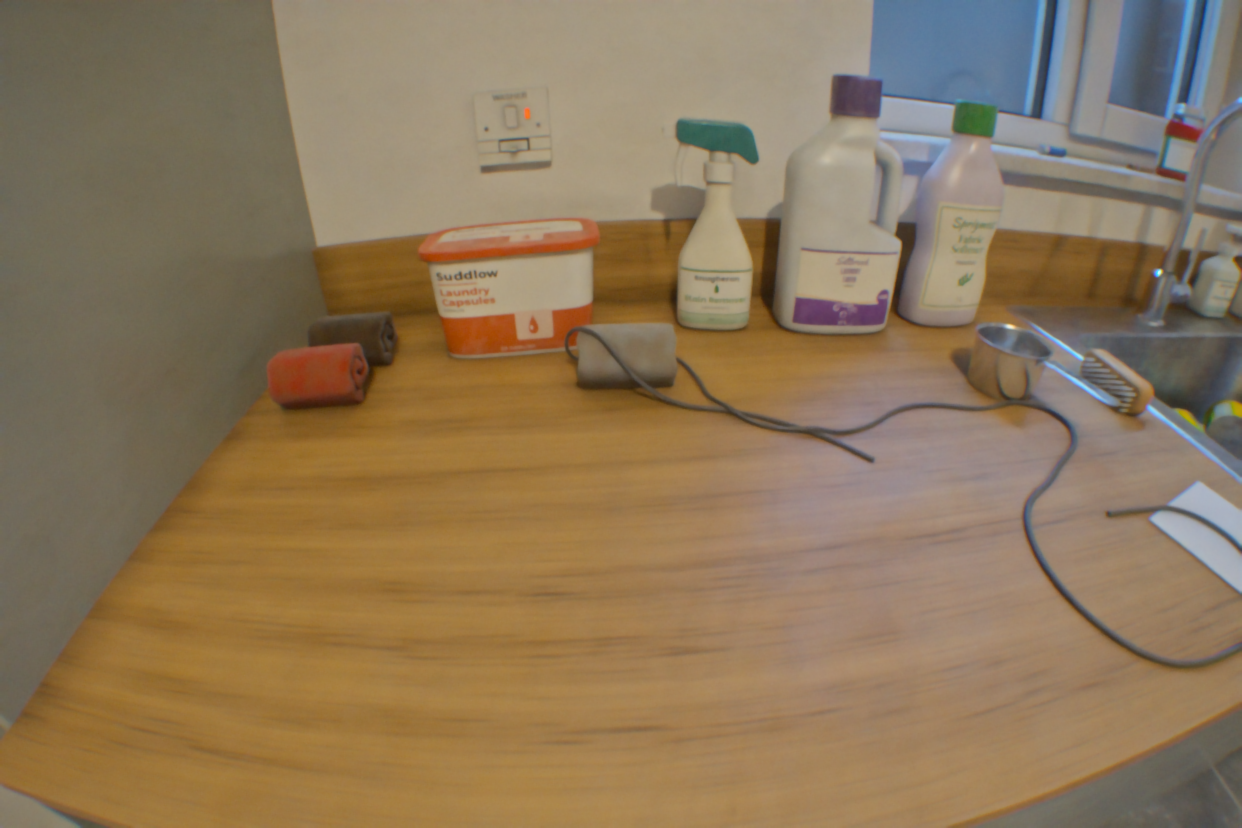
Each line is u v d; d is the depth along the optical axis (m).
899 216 0.644
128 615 0.266
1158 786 0.504
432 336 0.608
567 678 0.249
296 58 0.514
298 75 0.525
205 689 0.231
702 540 0.327
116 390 0.311
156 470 0.349
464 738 0.221
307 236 0.607
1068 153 0.691
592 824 0.187
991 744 0.194
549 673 0.252
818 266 0.531
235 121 0.443
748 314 0.588
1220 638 0.205
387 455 0.413
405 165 0.593
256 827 0.175
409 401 0.484
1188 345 0.578
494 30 0.519
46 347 0.250
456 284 0.506
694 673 0.248
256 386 0.499
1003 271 0.663
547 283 0.514
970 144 0.484
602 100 0.567
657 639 0.267
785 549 0.316
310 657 0.255
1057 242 0.638
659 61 0.545
